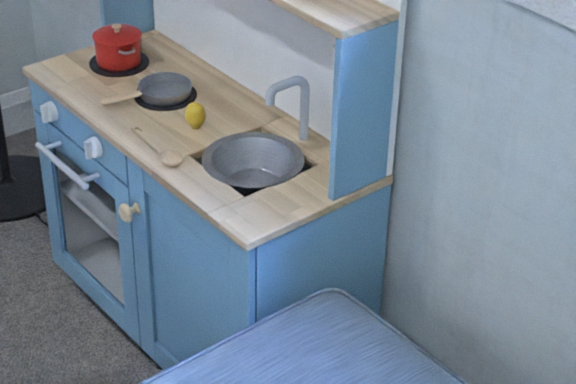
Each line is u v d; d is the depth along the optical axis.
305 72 1.845
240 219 1.663
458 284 1.765
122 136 1.859
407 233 1.825
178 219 1.799
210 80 2.031
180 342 1.965
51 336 2.206
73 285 2.342
